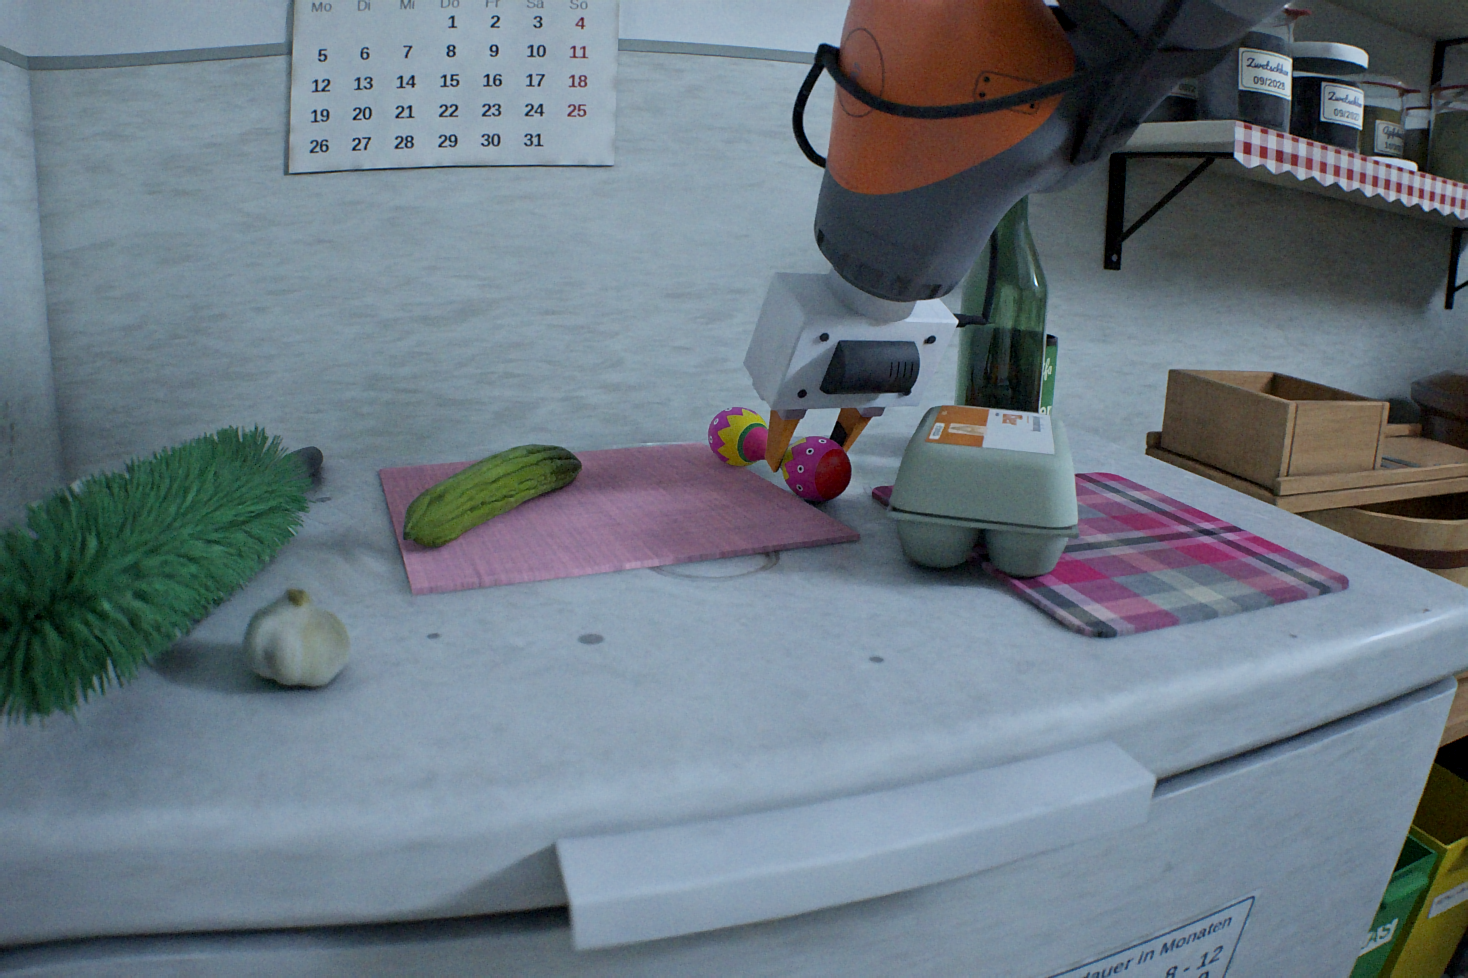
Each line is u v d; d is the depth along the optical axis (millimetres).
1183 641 451
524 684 397
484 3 772
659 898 302
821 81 893
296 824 293
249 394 805
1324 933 546
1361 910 558
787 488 701
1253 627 466
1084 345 1073
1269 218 1119
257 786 304
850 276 545
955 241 516
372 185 792
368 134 774
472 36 778
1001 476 503
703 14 841
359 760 329
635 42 827
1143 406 1125
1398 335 1269
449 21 767
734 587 513
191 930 289
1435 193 871
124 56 680
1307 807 483
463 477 559
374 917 310
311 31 729
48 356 724
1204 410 893
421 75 774
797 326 563
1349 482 825
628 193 868
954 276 542
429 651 421
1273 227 1125
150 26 682
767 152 898
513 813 317
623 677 408
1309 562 554
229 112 729
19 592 249
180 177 730
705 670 417
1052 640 454
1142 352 1103
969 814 345
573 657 424
